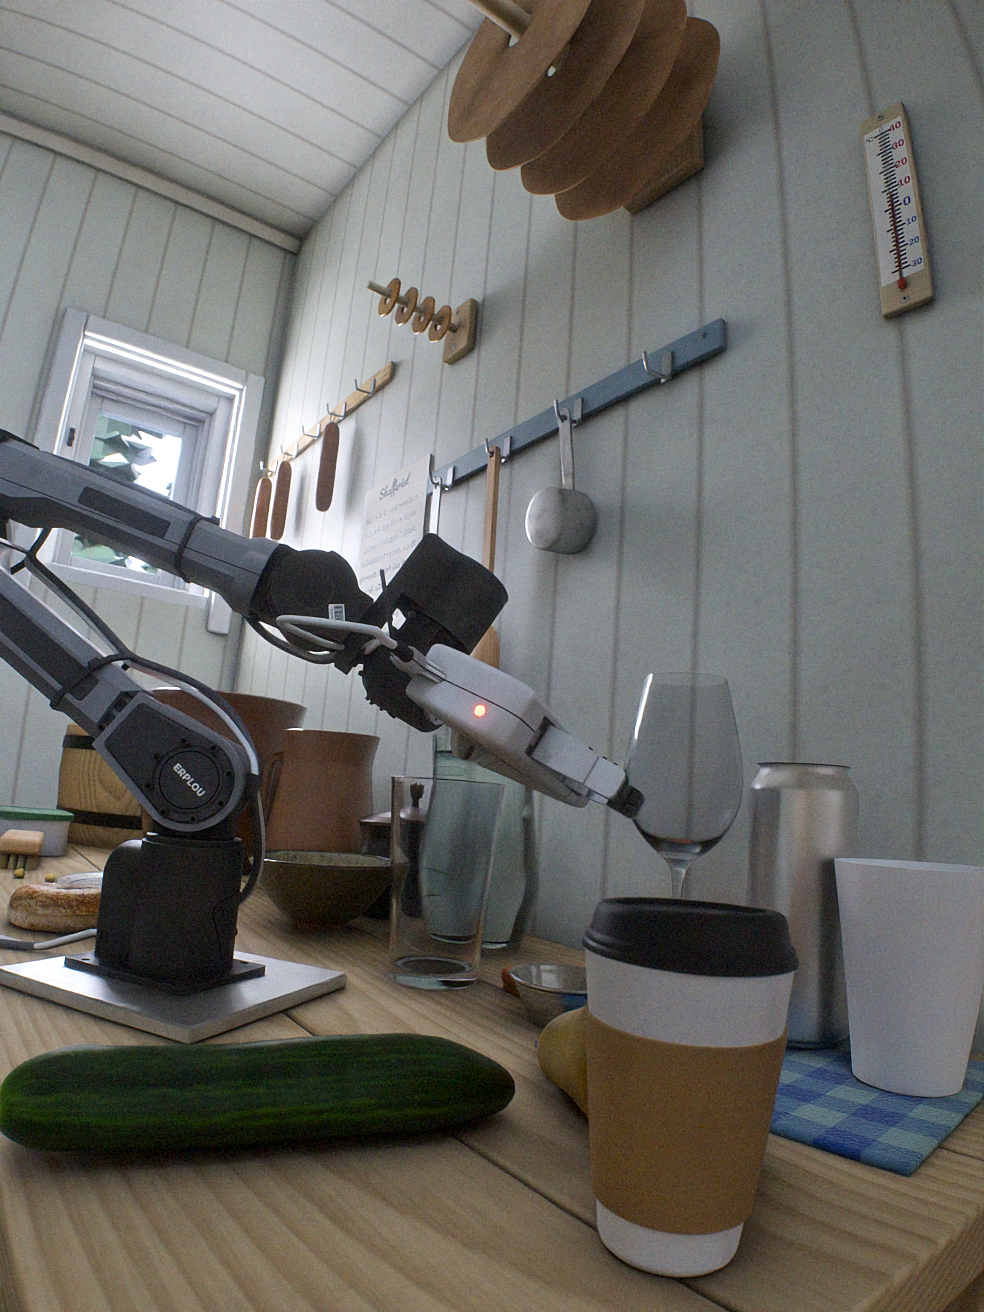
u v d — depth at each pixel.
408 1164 0.260
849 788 0.436
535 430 0.873
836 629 0.545
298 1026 0.408
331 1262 0.196
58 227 1.495
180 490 1.785
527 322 0.941
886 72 0.558
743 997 0.199
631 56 0.660
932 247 0.516
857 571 0.538
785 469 0.601
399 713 0.487
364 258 1.448
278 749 1.056
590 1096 0.221
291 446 1.575
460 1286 0.190
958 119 0.503
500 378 0.971
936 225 0.515
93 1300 0.163
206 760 0.439
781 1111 0.320
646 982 0.205
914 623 0.498
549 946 0.700
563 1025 0.323
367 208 1.489
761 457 0.622
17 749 1.397
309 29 1.236
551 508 0.760
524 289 0.959
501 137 0.734
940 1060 0.336
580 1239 0.217
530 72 0.606
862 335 0.558
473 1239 0.214
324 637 0.485
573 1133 0.297
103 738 0.432
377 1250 0.204
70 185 1.512
